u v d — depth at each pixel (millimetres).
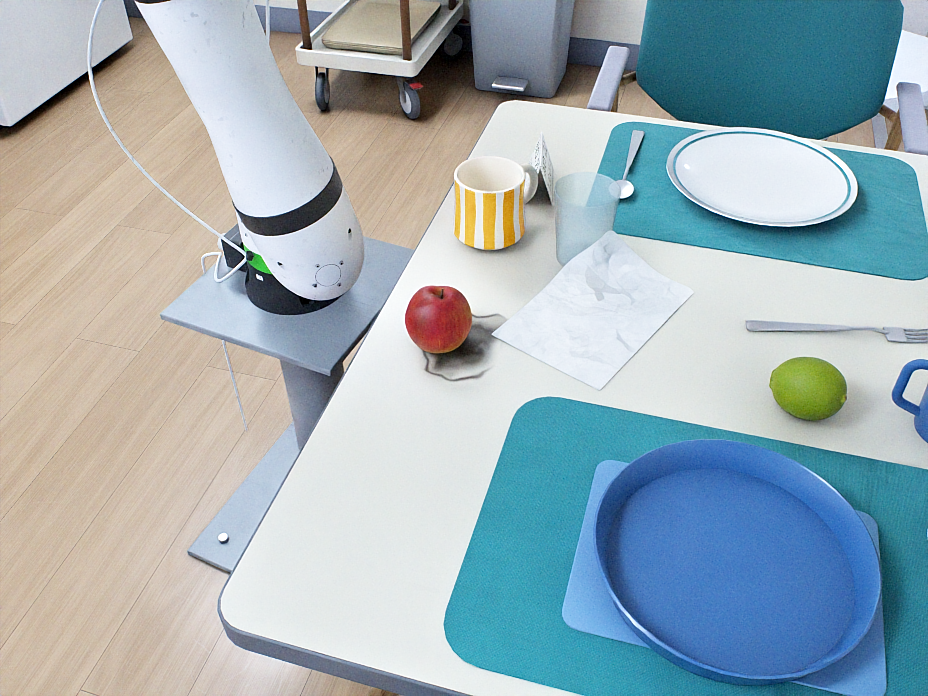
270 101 878
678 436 827
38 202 2534
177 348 2047
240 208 961
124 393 1937
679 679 645
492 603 696
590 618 681
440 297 891
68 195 2559
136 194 2557
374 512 766
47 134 2846
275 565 726
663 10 1552
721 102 1629
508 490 781
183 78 848
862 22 1476
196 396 1928
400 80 2808
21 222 2456
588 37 3118
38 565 1599
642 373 894
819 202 1110
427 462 809
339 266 1019
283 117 896
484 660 659
